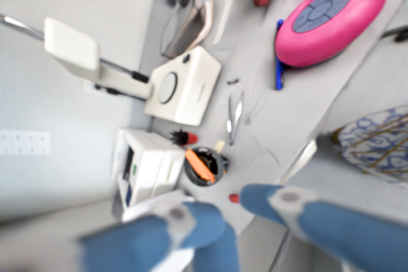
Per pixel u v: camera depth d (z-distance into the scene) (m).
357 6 0.099
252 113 0.214
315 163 0.784
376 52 0.640
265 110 0.197
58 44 0.158
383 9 0.120
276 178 0.178
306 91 0.160
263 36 0.209
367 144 0.489
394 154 0.444
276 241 0.653
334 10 0.108
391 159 0.447
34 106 0.366
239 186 0.222
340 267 0.410
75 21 0.341
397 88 0.587
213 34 0.307
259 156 0.199
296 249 0.633
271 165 0.185
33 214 0.491
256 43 0.218
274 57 0.193
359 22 0.104
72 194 0.546
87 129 0.470
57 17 0.321
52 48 0.157
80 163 0.509
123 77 0.315
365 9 0.098
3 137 0.357
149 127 0.602
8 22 0.139
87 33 0.363
